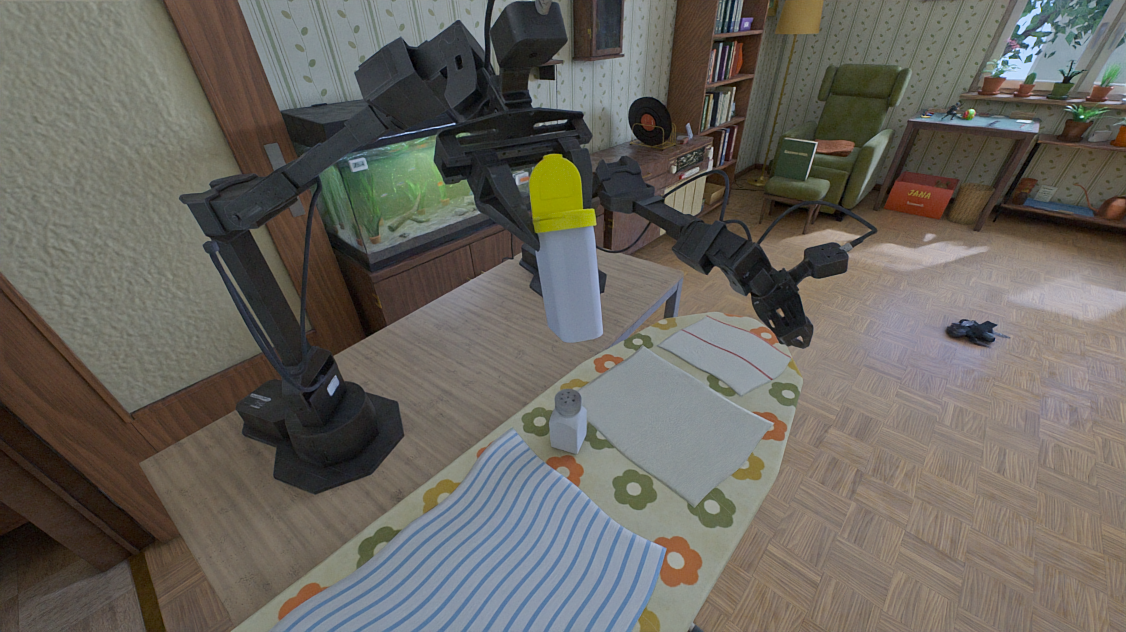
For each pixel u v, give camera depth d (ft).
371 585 1.676
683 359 2.723
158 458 2.407
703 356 2.742
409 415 2.624
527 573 1.700
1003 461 5.385
